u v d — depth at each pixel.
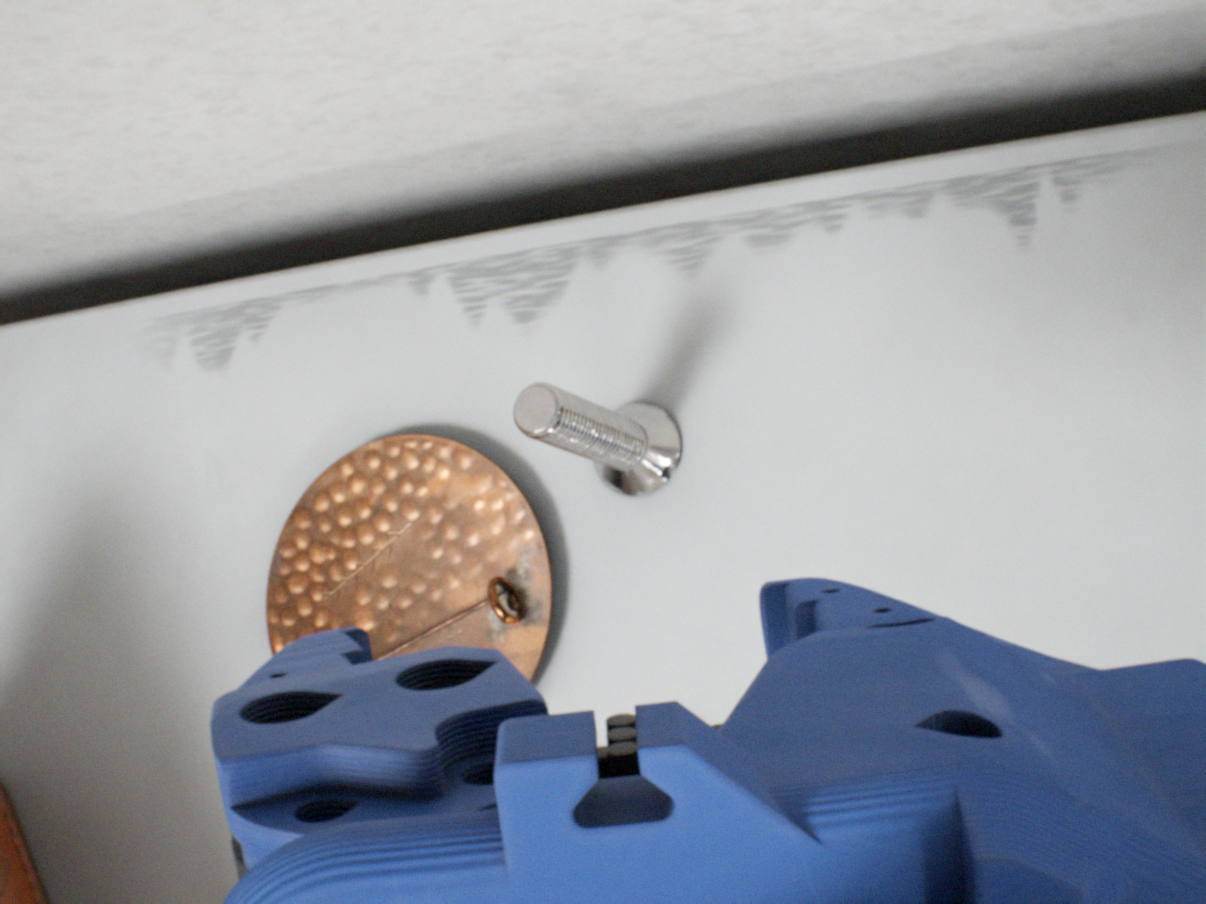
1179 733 0.115
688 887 0.095
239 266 0.397
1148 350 0.267
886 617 0.167
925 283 0.282
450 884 0.095
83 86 0.296
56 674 0.335
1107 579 0.263
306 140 0.326
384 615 0.308
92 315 0.346
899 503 0.278
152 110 0.308
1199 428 0.262
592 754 0.094
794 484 0.285
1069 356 0.271
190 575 0.327
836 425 0.284
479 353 0.311
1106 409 0.268
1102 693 0.123
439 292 0.316
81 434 0.342
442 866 0.095
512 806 0.094
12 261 0.384
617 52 0.295
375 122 0.320
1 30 0.272
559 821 0.094
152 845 0.320
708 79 0.307
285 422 0.324
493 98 0.312
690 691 0.286
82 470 0.341
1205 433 0.261
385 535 0.309
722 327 0.294
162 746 0.323
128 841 0.323
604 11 0.280
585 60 0.298
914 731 0.102
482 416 0.308
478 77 0.303
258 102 0.308
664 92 0.312
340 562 0.312
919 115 0.327
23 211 0.354
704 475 0.291
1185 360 0.264
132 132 0.317
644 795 0.098
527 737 0.097
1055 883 0.092
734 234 0.296
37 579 0.341
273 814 0.107
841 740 0.102
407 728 0.110
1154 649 0.259
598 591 0.295
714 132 0.332
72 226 0.365
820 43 0.294
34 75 0.290
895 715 0.104
